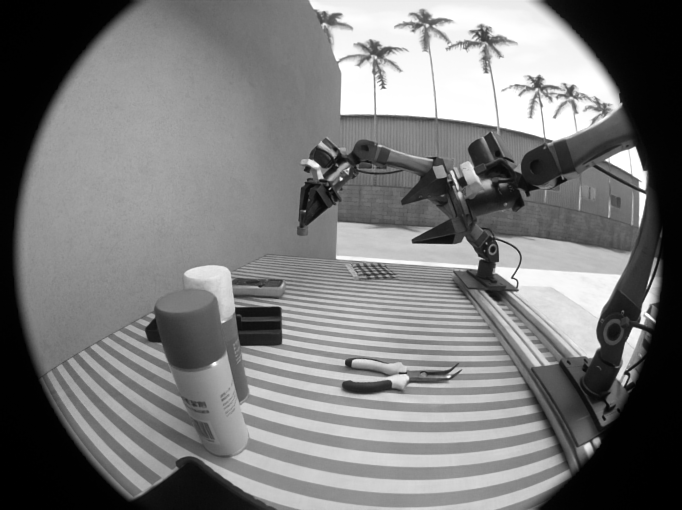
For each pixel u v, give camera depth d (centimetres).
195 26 56.7
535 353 34.1
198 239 88.3
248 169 119.6
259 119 121.9
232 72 89.0
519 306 56.6
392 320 59.3
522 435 21.3
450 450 22.4
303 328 54.5
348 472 20.7
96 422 17.0
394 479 19.4
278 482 18.7
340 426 28.0
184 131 71.6
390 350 46.5
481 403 29.7
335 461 22.3
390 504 16.0
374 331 54.0
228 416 20.6
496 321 49.6
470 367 39.1
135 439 18.2
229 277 28.3
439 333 52.3
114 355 33.2
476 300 66.0
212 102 82.3
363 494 17.6
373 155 64.7
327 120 262.4
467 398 31.4
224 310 27.3
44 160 22.8
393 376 36.1
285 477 19.5
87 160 37.2
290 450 23.5
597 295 254.5
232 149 103.1
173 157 69.3
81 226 38.8
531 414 24.5
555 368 27.8
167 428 22.4
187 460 16.1
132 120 48.6
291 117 164.1
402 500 16.4
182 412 26.1
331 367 41.1
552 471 12.8
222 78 83.8
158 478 14.2
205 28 62.2
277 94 136.8
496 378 34.8
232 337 28.7
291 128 167.0
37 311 23.5
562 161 23.5
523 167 30.0
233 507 12.4
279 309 58.3
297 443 24.7
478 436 23.6
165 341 17.1
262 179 135.8
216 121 87.8
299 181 196.0
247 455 21.8
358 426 28.0
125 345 37.4
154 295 66.6
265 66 115.2
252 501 13.4
